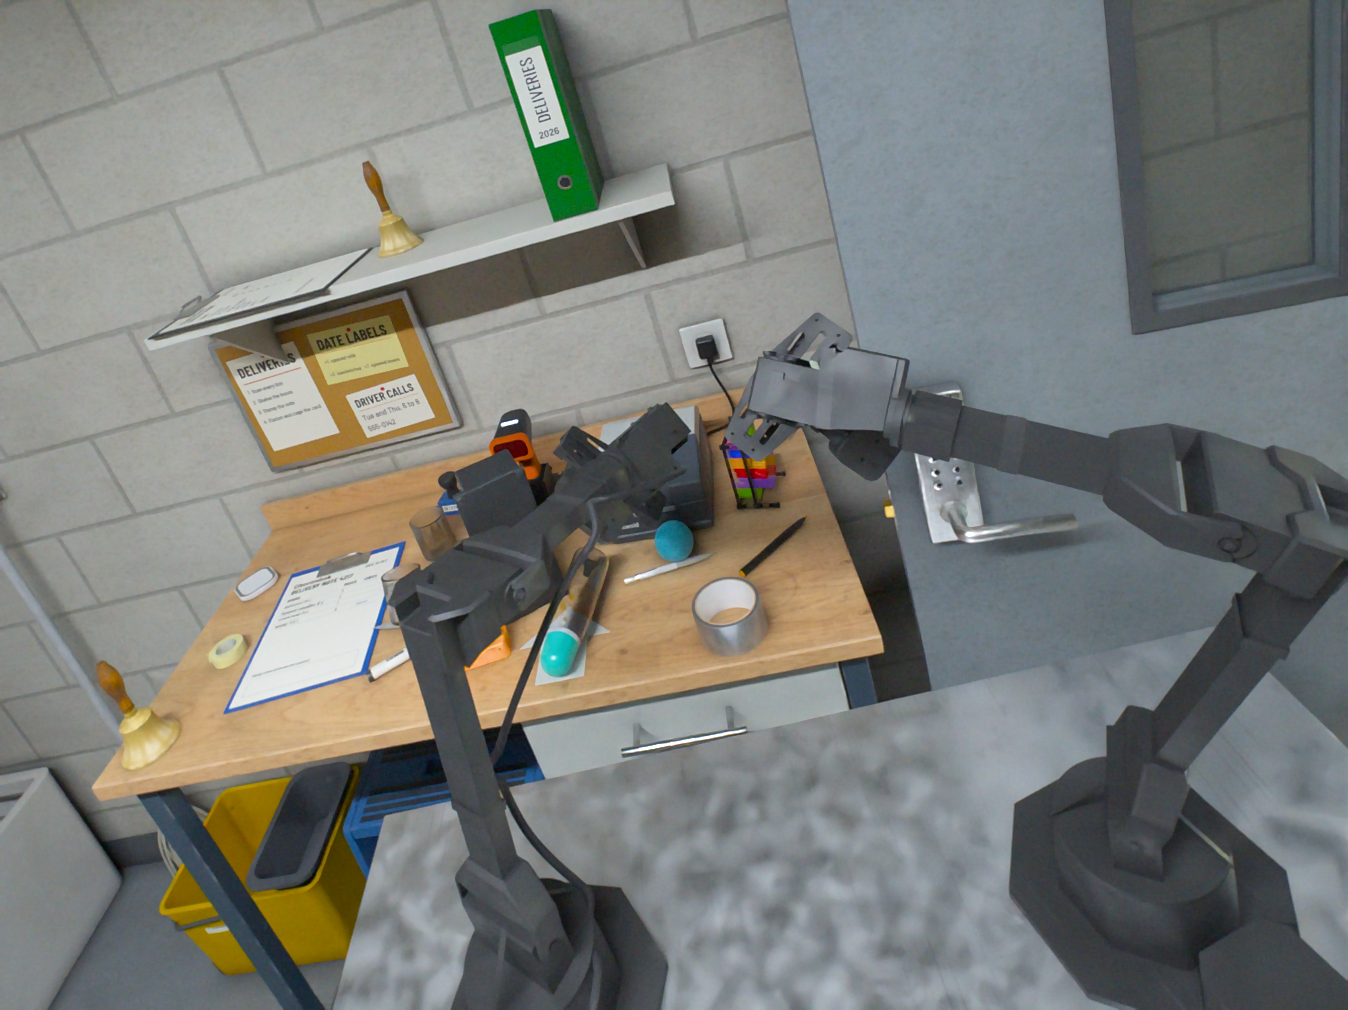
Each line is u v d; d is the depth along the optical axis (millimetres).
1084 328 862
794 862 783
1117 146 787
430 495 1602
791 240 1412
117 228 1465
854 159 832
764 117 1340
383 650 1203
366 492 1617
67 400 1598
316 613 1334
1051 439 552
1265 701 792
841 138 826
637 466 812
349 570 1426
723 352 1479
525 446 1364
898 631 1701
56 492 1678
